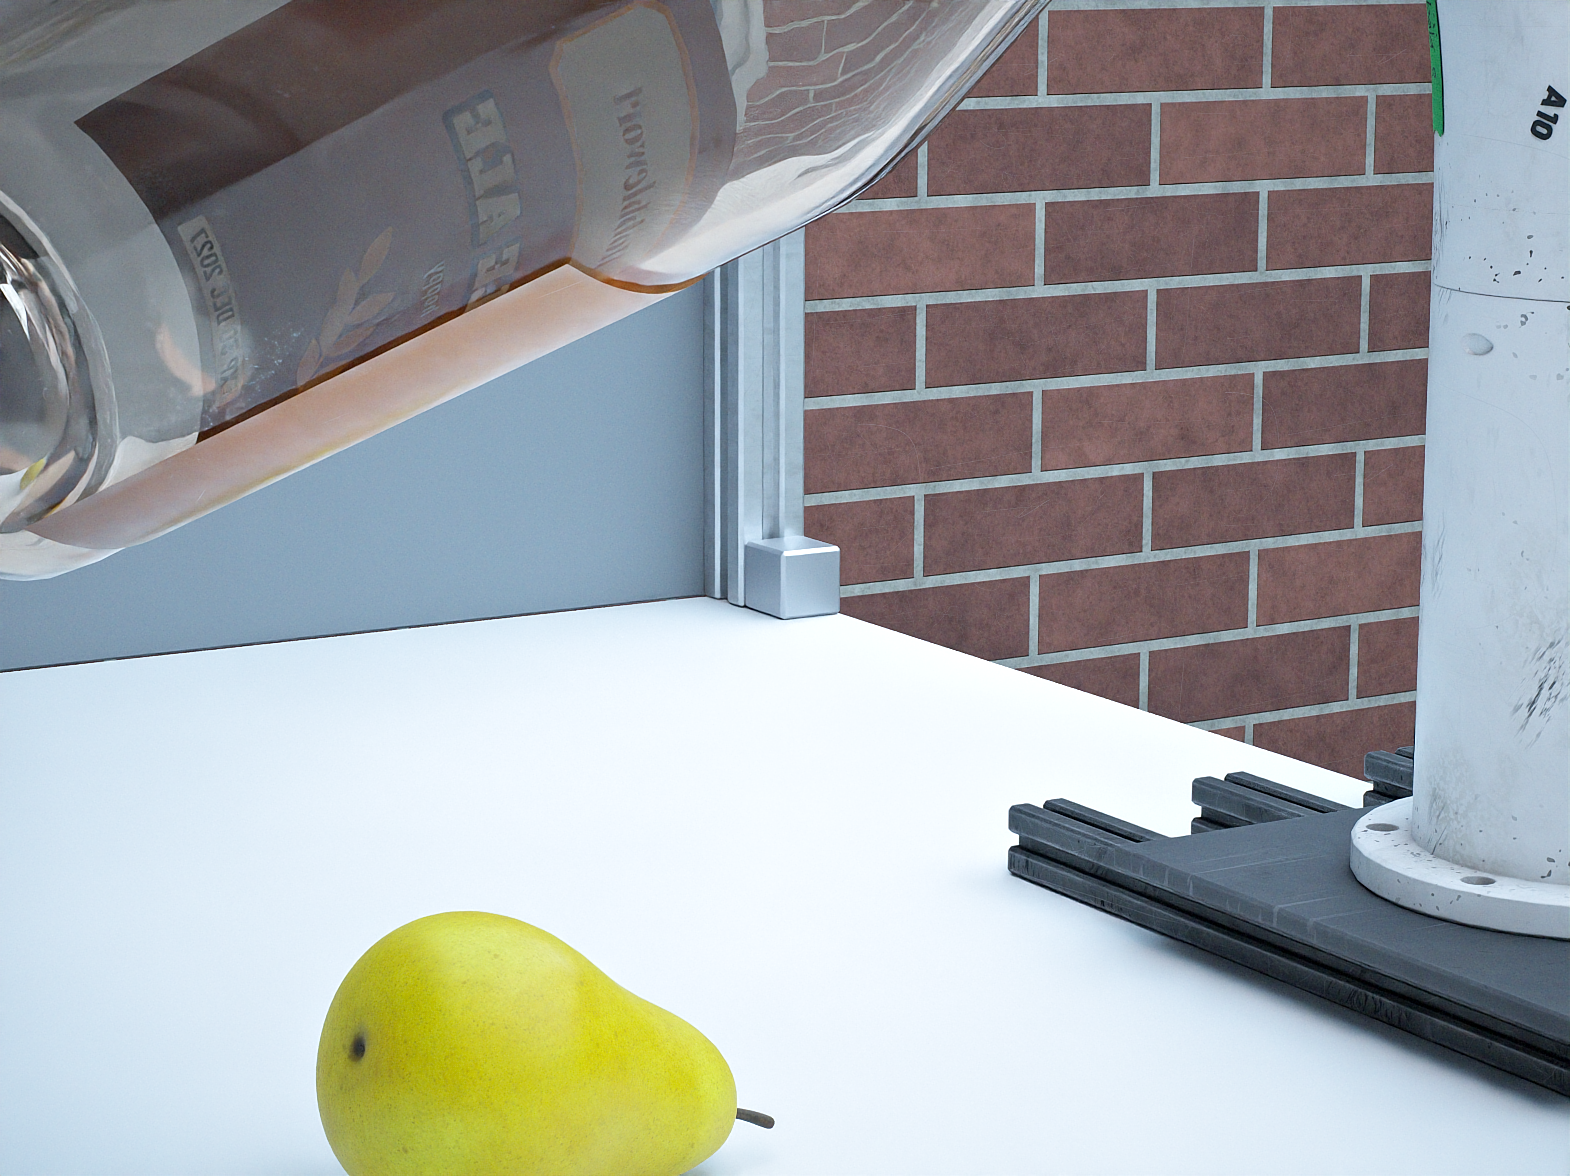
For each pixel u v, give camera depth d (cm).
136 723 125.3
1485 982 87.1
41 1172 81.7
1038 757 120.8
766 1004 94.1
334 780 117.5
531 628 141.5
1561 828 91.6
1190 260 301.4
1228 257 303.4
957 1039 91.3
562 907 103.0
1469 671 92.6
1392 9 308.3
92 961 97.7
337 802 114.6
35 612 133.8
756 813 113.4
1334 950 91.6
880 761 120.2
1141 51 295.4
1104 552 301.6
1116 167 296.0
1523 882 92.1
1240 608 310.1
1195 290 302.2
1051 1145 83.6
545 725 125.2
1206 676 309.3
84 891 104.4
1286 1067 89.2
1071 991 95.3
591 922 101.5
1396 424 315.9
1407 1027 91.6
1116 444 300.5
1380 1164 82.4
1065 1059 89.8
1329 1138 84.1
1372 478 315.4
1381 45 308.3
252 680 132.2
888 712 127.3
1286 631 313.1
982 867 107.3
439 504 141.4
